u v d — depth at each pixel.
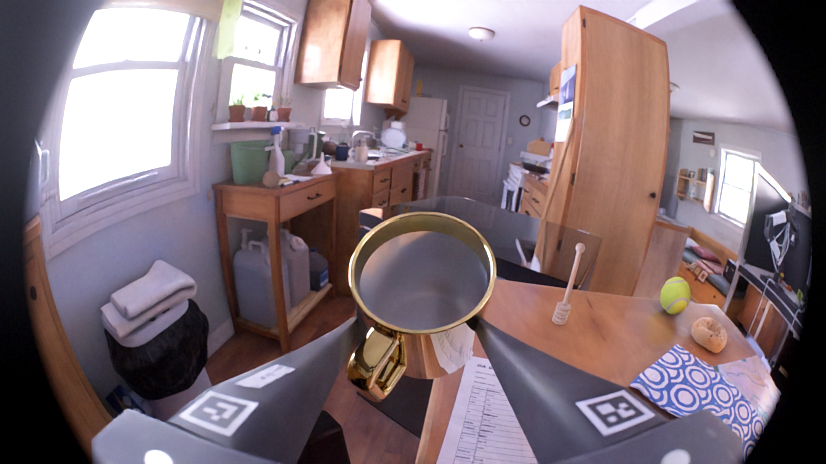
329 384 0.108
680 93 2.364
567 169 1.415
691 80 1.811
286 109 1.604
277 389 0.070
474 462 0.182
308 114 2.042
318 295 1.877
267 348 1.487
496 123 4.989
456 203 1.289
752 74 0.688
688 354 0.278
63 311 0.376
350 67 1.802
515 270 0.724
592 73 1.177
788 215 0.504
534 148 3.902
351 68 1.821
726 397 0.169
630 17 1.360
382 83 2.954
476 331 0.171
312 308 1.760
